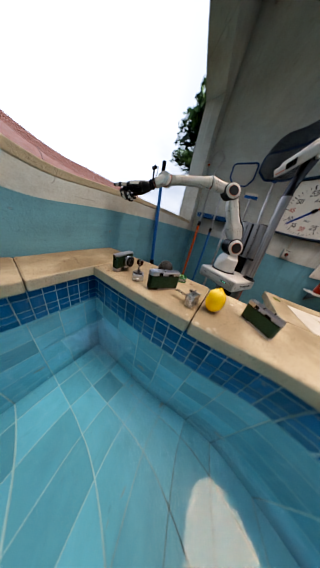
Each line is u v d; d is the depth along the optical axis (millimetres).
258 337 300
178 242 1807
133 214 904
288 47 1131
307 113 1106
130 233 965
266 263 1573
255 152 1292
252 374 274
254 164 1325
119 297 492
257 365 244
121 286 434
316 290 1229
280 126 1174
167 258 1714
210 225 1868
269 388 258
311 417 230
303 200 1167
